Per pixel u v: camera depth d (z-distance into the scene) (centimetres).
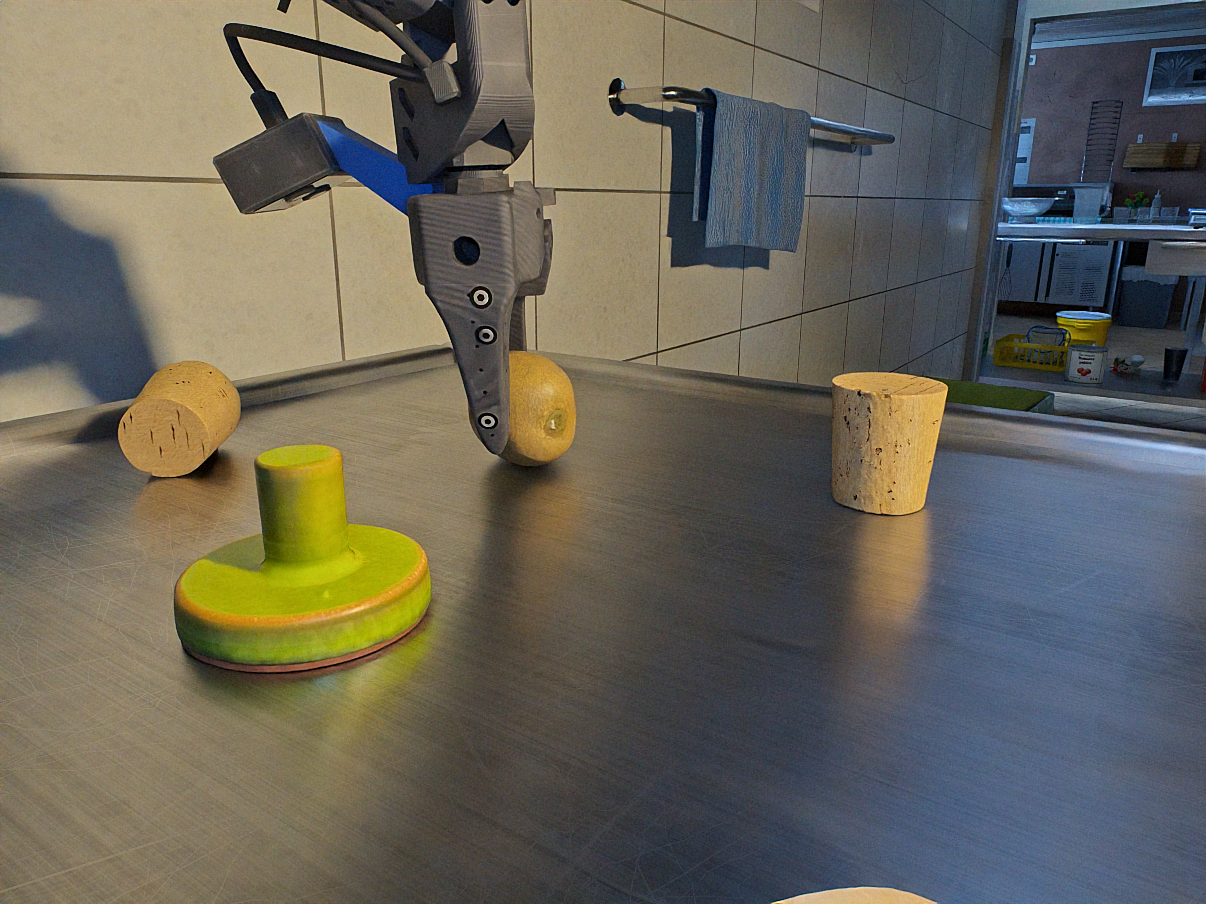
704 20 107.8
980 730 18.2
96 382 53.8
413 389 50.7
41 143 49.2
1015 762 17.2
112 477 34.4
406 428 42.0
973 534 29.0
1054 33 732.7
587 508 31.2
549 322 91.2
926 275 217.9
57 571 25.7
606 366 52.6
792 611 23.5
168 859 14.5
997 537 28.8
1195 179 734.8
